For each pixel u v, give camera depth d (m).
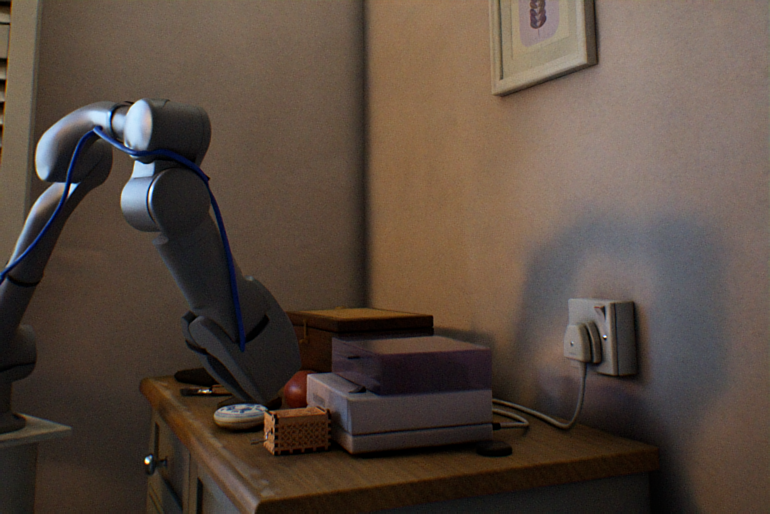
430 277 1.524
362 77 1.899
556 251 1.165
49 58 1.633
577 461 0.885
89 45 1.668
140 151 0.836
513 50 1.291
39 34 1.497
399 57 1.714
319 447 0.935
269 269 1.743
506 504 0.860
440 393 0.941
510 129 1.296
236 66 1.784
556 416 1.112
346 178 1.845
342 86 1.876
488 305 1.327
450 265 1.454
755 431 0.833
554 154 1.183
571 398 1.113
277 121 1.801
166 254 0.853
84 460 1.547
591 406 1.074
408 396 0.927
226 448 0.951
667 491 0.940
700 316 0.909
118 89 1.677
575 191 1.132
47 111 1.616
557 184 1.172
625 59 1.051
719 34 0.908
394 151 1.710
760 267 0.839
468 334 1.381
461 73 1.458
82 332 1.580
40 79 1.621
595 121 1.100
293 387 1.123
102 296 1.604
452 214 1.459
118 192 1.646
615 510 0.911
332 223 1.815
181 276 0.859
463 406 0.946
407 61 1.676
